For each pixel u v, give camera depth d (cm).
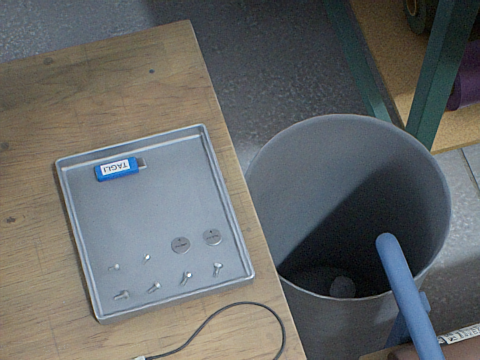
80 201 87.1
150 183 88.1
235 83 199.0
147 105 91.6
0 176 88.0
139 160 88.1
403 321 117.1
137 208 87.1
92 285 83.9
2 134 89.7
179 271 85.0
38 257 85.2
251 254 86.3
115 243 85.7
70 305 83.7
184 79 92.8
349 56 177.3
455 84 162.1
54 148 89.4
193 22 204.2
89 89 91.9
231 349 82.9
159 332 83.1
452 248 187.2
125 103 91.5
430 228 138.1
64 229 86.3
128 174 87.9
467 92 161.6
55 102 91.2
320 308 126.3
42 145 89.4
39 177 88.2
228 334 83.4
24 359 81.7
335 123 132.1
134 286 84.3
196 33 203.2
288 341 83.4
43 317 83.2
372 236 164.2
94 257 85.1
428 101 138.7
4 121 90.2
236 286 84.2
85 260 84.7
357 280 183.2
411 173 136.7
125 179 88.2
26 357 81.7
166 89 92.3
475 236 188.4
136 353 82.3
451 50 126.7
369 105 173.5
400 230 153.3
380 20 177.3
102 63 93.1
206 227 86.7
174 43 94.3
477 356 111.4
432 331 81.3
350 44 177.1
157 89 92.3
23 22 202.2
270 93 198.5
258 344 83.1
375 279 178.7
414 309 81.6
